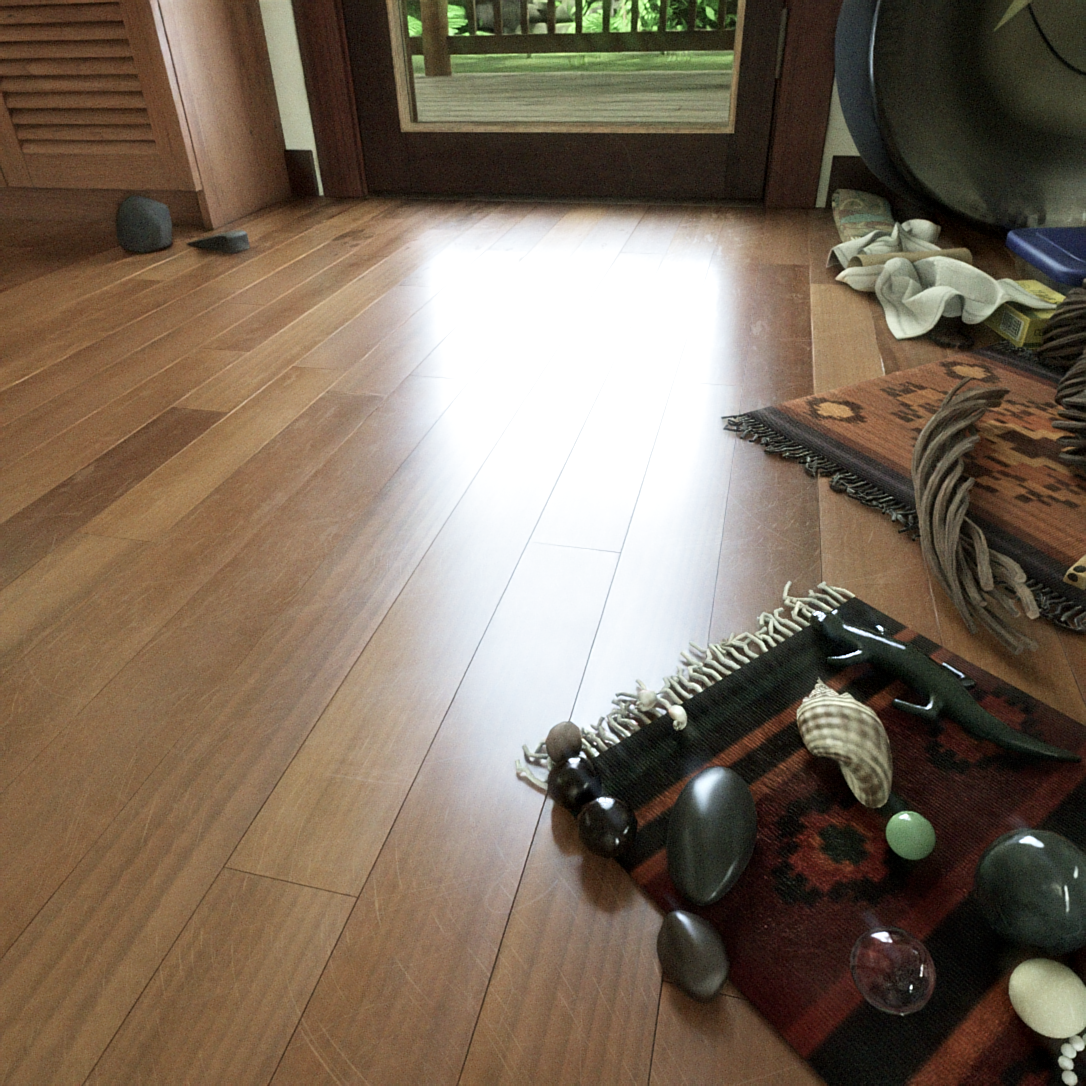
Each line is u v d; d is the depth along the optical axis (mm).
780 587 605
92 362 1021
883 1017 350
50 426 871
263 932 394
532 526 682
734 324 1066
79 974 380
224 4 1534
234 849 433
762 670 528
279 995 369
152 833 443
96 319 1158
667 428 825
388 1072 342
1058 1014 328
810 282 1203
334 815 449
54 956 387
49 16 1416
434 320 1113
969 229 1422
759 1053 343
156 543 678
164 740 498
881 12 1286
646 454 780
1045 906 342
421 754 483
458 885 412
